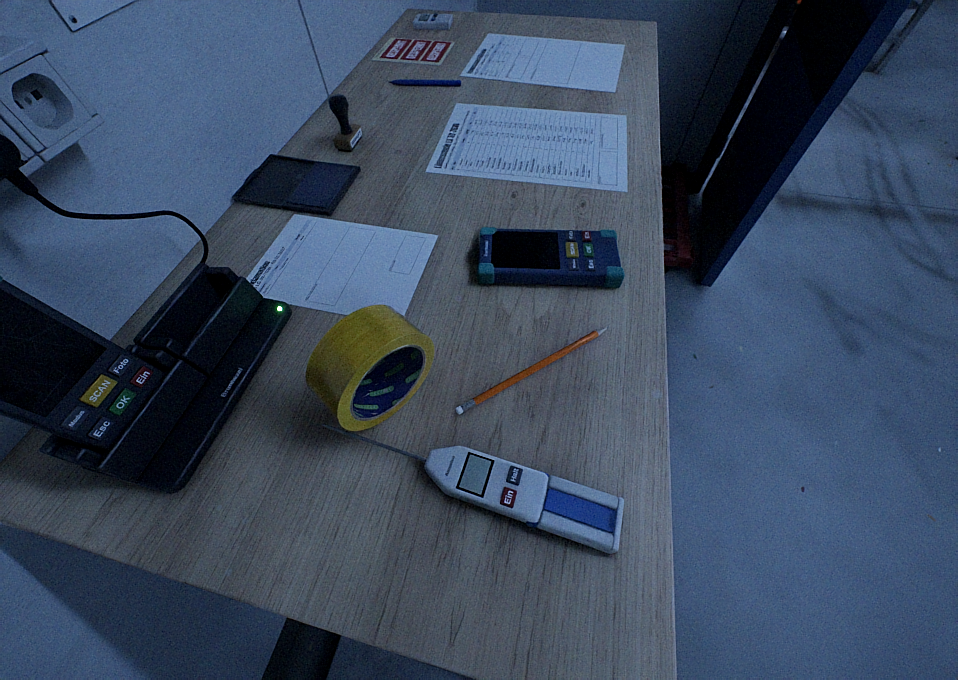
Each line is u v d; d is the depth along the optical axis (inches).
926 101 94.59
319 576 12.22
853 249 68.41
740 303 62.65
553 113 27.11
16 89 12.45
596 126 26.02
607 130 25.71
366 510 13.25
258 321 17.06
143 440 13.41
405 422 14.95
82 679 19.32
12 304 11.00
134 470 13.21
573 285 18.48
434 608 11.67
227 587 12.13
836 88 39.79
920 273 64.96
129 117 16.85
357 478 13.84
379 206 22.14
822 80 41.27
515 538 12.64
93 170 15.92
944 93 96.38
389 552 12.53
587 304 17.83
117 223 17.14
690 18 57.42
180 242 20.19
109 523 13.26
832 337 58.63
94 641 19.57
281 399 15.64
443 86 29.84
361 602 11.81
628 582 11.89
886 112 92.42
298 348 16.97
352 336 12.24
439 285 18.73
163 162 18.60
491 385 15.70
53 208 12.69
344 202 22.43
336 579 12.16
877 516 45.14
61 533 13.13
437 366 16.26
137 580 21.32
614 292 18.17
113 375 13.02
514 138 25.52
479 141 25.45
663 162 75.02
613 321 17.26
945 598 40.72
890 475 47.57
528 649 11.08
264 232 21.21
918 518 44.90
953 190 76.26
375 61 32.64
